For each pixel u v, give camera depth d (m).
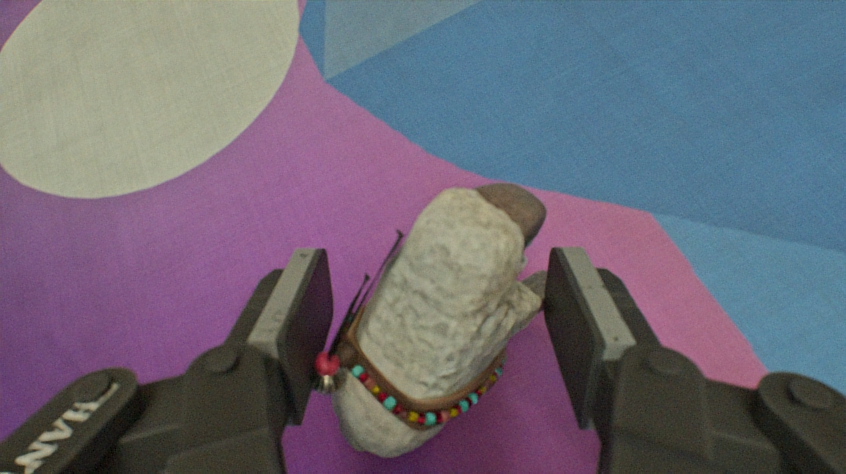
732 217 0.188
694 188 0.195
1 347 0.210
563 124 0.215
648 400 0.070
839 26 0.215
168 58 0.265
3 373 0.206
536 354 0.179
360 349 0.106
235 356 0.079
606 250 0.190
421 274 0.090
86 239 0.226
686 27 0.226
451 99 0.228
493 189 0.096
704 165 0.198
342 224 0.211
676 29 0.226
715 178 0.195
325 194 0.218
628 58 0.223
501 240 0.084
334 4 0.263
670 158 0.201
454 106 0.226
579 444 0.166
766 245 0.183
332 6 0.263
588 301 0.093
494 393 0.176
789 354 0.167
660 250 0.187
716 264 0.182
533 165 0.209
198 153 0.237
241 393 0.074
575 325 0.096
